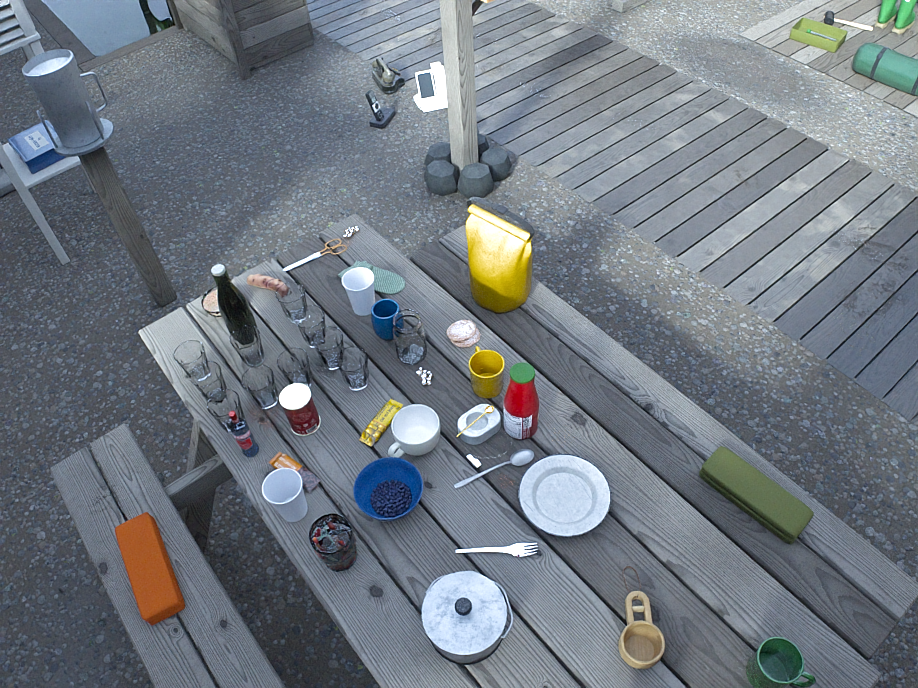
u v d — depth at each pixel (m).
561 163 3.502
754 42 4.205
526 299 2.301
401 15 4.655
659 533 1.471
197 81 4.276
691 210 3.226
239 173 3.621
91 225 3.435
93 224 3.439
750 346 2.707
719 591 1.382
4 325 3.028
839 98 3.775
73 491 1.949
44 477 2.513
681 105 3.785
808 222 3.154
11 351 2.925
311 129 3.837
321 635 2.100
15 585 2.247
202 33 4.493
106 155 2.474
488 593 1.321
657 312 2.846
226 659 1.634
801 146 3.500
